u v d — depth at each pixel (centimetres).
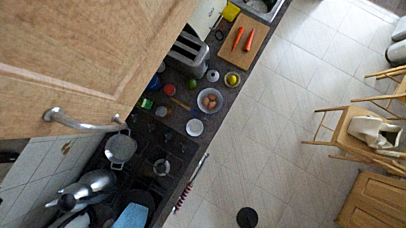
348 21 191.7
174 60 76.7
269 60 187.2
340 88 184.5
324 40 189.5
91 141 81.3
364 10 192.9
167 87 86.3
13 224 63.3
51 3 13.3
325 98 183.4
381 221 134.9
